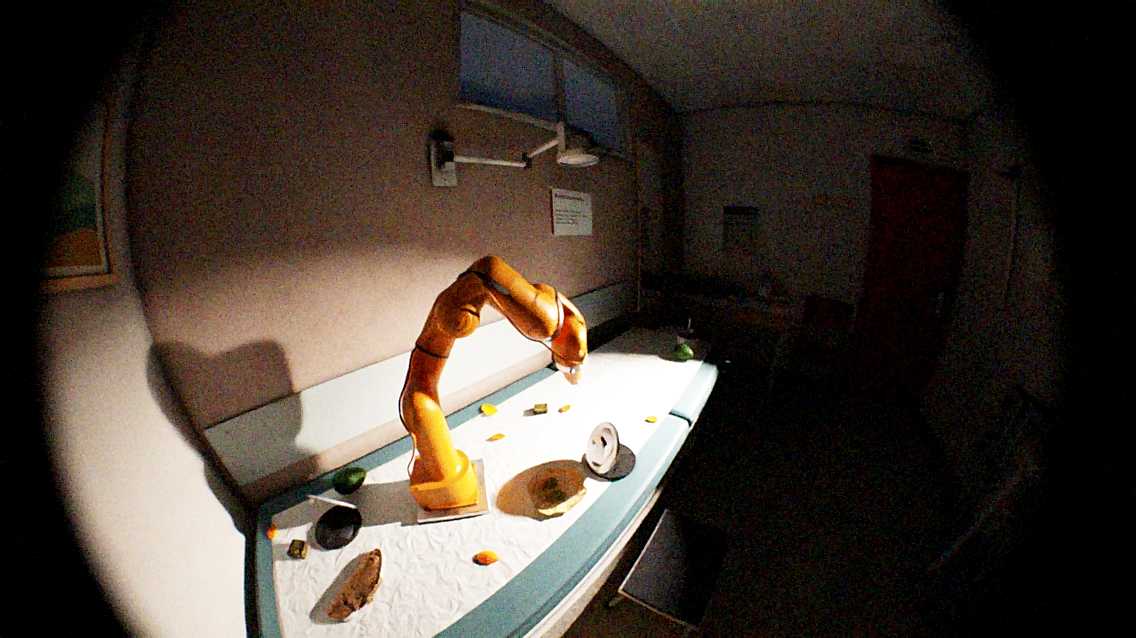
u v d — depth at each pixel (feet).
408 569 1.164
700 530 2.504
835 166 3.759
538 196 3.238
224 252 1.049
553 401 2.990
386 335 2.254
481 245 2.820
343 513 1.442
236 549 0.787
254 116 0.882
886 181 2.928
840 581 1.460
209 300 1.014
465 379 2.981
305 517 1.328
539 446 2.314
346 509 1.482
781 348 5.290
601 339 4.675
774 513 2.933
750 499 3.333
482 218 2.744
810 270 5.158
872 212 3.430
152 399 0.540
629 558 2.888
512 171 2.859
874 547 1.548
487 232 2.835
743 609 1.784
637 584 2.038
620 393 3.040
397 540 1.352
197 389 0.968
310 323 1.708
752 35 2.212
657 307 6.914
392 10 1.210
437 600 1.005
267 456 1.433
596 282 4.563
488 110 2.357
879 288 3.879
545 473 1.976
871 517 1.989
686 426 2.381
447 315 1.345
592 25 2.816
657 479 1.904
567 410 2.776
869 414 4.075
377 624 0.780
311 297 1.680
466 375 2.981
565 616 2.194
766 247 5.888
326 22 0.885
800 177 4.557
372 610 0.851
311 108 1.204
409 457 2.153
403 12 1.290
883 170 2.884
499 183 2.780
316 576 0.928
